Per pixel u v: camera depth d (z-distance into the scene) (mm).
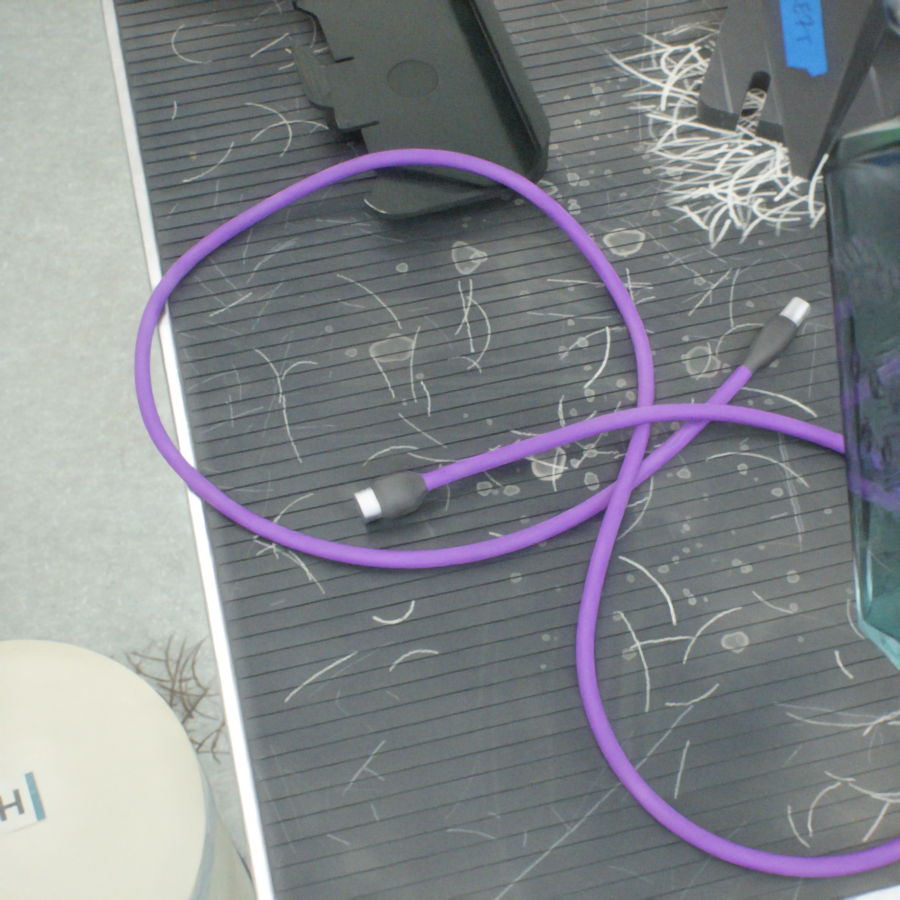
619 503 492
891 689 471
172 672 1304
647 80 603
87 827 847
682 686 473
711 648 478
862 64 332
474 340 540
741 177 578
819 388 529
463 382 530
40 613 1332
